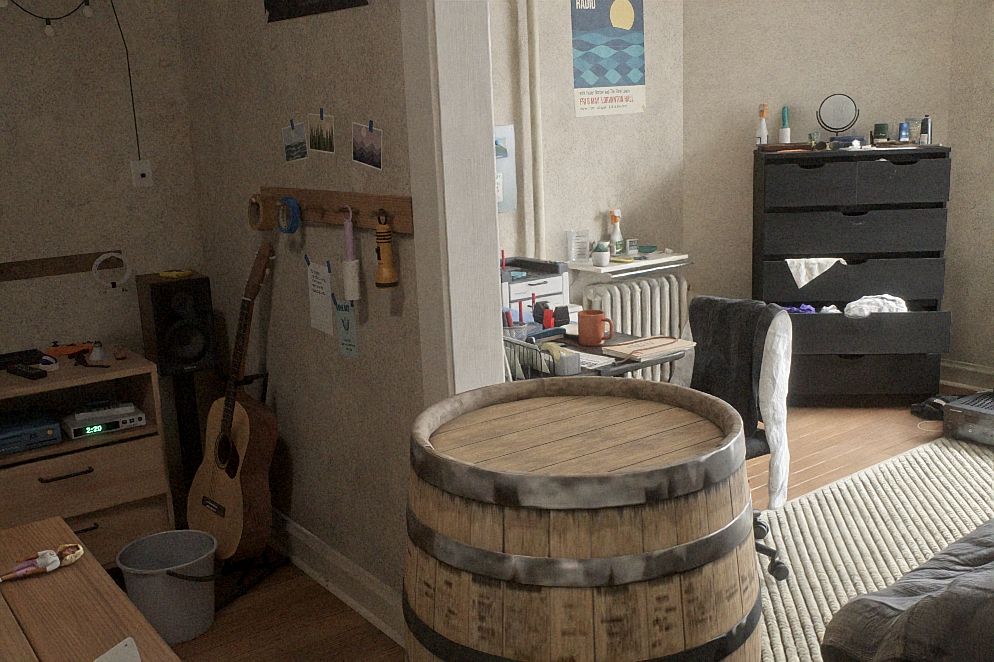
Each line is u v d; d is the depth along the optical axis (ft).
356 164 8.384
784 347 9.798
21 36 10.236
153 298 10.319
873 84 15.739
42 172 10.548
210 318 10.662
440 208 7.373
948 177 14.249
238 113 10.218
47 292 10.756
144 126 11.113
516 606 5.080
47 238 10.675
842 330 14.530
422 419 5.992
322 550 10.186
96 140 10.828
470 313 7.660
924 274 14.593
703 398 6.222
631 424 6.056
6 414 9.982
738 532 5.390
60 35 10.456
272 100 9.510
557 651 5.044
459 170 7.402
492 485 5.063
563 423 6.133
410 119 7.465
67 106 10.600
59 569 5.172
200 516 10.269
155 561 9.651
